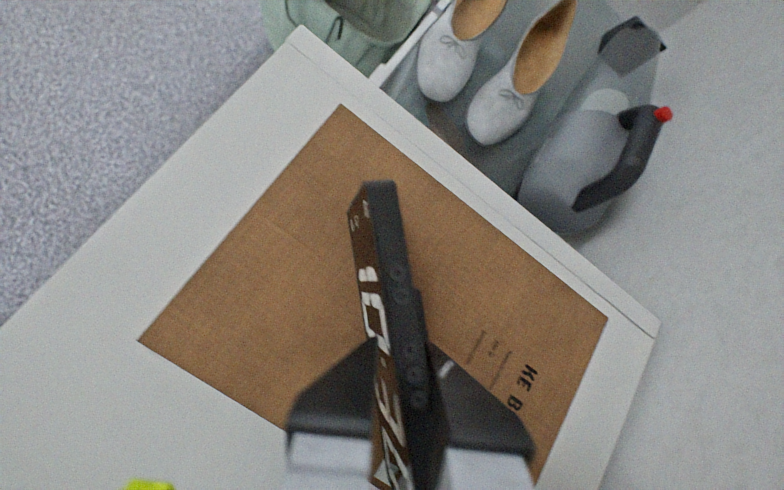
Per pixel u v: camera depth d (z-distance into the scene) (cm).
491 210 22.6
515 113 41.7
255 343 17.2
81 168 79.2
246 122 19.0
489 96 41.3
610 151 35.0
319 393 10.4
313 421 9.2
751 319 22.0
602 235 39.7
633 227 36.2
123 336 16.0
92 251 16.2
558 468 21.4
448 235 21.0
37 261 74.6
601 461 22.4
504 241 22.0
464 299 20.7
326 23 70.7
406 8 81.0
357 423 9.2
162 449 15.9
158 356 16.3
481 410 10.4
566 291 22.8
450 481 8.7
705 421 20.7
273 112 19.5
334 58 21.0
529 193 37.3
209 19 92.1
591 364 23.2
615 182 30.5
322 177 19.3
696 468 19.7
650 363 25.7
